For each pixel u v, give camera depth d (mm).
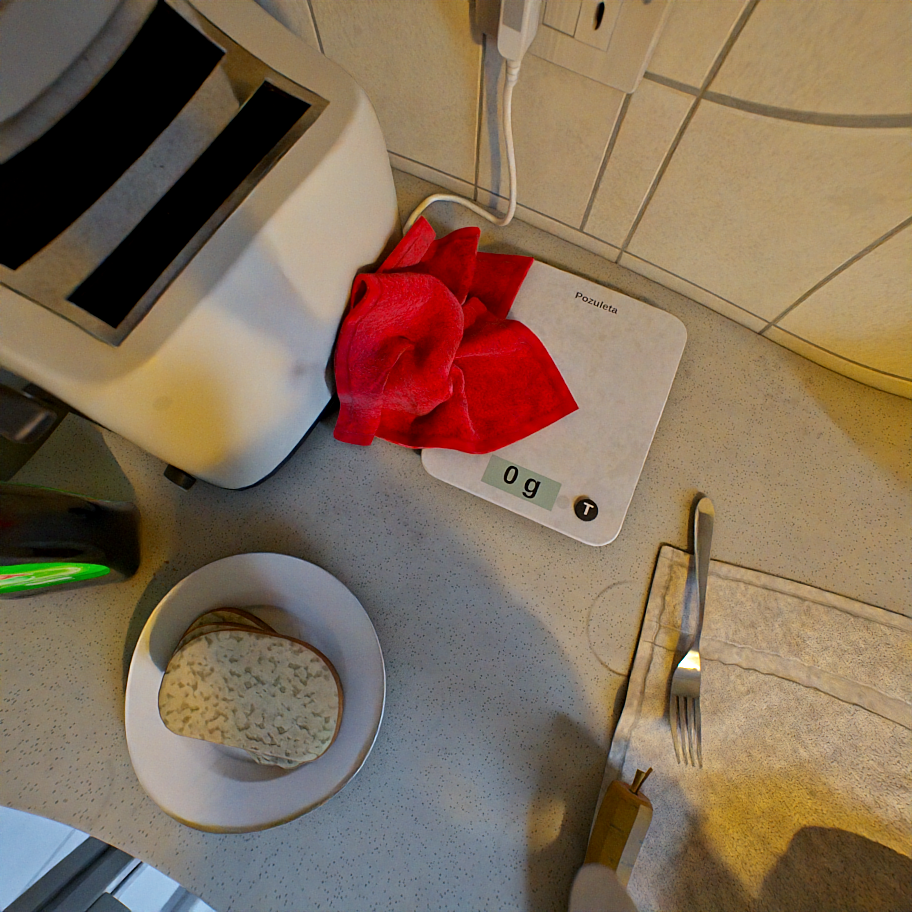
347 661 363
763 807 350
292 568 376
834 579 392
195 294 238
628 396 411
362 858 342
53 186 266
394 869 340
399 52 371
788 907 334
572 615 385
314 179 259
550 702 369
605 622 384
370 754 359
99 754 358
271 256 259
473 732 364
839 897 343
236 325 261
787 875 338
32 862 1127
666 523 403
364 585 389
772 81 287
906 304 363
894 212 319
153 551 394
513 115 372
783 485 411
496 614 385
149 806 350
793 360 440
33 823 1140
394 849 343
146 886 1107
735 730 361
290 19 401
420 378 371
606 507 388
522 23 285
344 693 359
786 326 425
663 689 368
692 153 331
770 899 335
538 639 380
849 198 317
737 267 397
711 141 318
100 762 357
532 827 347
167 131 262
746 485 411
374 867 340
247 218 249
